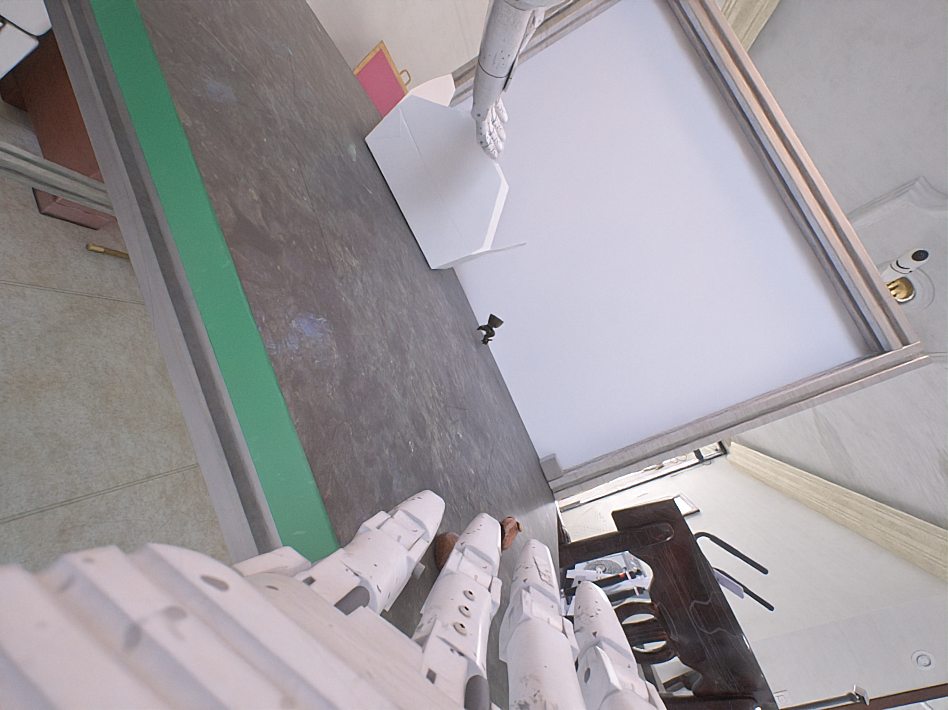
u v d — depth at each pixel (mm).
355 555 60
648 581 1859
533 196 739
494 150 396
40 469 570
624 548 854
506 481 392
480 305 759
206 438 154
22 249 673
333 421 155
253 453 137
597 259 708
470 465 302
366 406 186
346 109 462
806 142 1717
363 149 452
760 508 2996
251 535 149
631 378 689
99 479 631
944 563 1802
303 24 444
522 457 549
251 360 138
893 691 1807
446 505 224
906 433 1908
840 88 1477
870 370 580
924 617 1782
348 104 488
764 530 2725
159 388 794
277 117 243
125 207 167
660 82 689
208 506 781
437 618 58
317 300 187
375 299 265
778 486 3090
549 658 65
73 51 177
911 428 1867
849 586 2007
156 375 800
